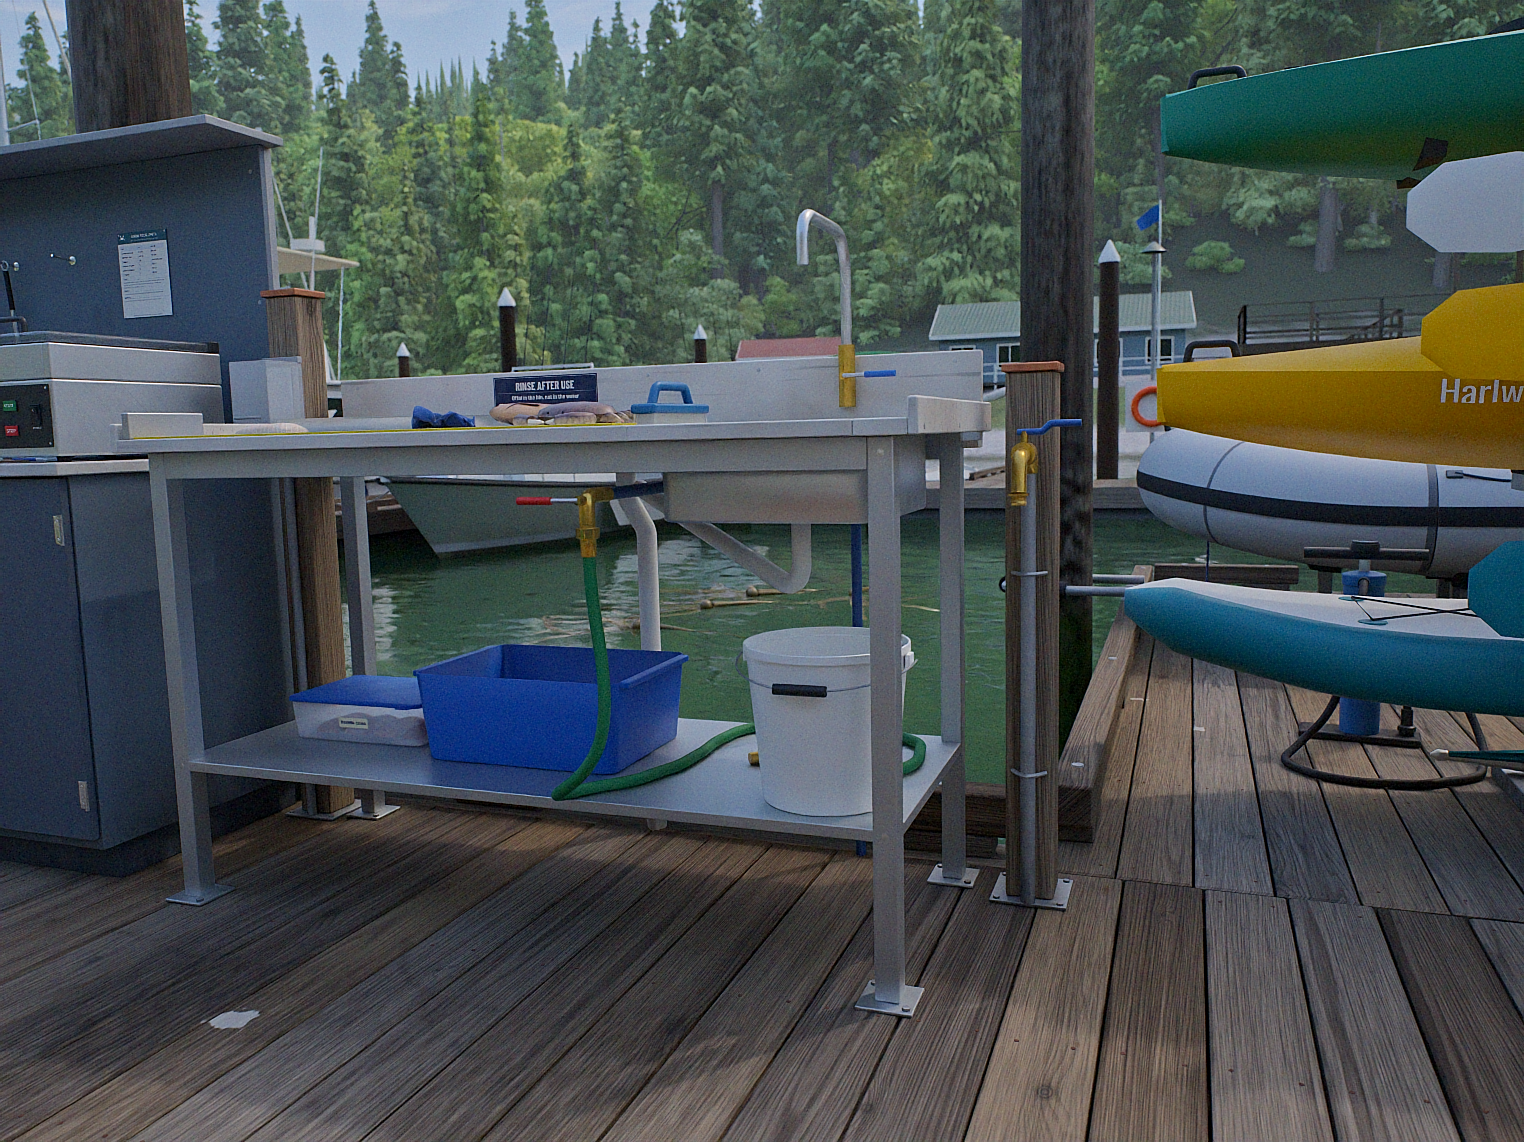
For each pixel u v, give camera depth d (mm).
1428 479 3879
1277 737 3227
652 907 2170
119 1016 1812
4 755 2362
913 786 1955
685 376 2396
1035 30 4906
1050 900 2140
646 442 1806
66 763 2301
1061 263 4958
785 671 1781
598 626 1827
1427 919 2034
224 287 2756
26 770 2344
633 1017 1760
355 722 2319
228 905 2232
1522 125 2156
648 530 2518
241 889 2311
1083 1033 1683
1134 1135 1437
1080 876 2269
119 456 2792
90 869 2413
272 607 2738
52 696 2293
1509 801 2644
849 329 2241
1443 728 3276
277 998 1850
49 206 2921
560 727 2074
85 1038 1739
